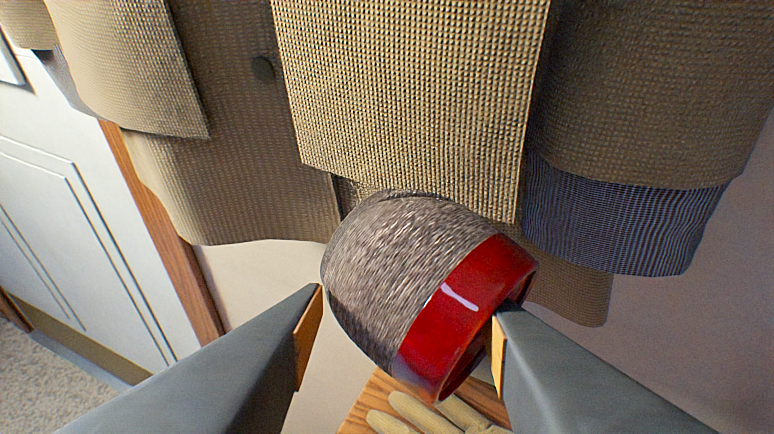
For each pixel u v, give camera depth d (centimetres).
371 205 18.4
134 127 33.8
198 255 71.4
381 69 22.4
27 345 155.8
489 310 15.4
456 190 24.7
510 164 22.4
